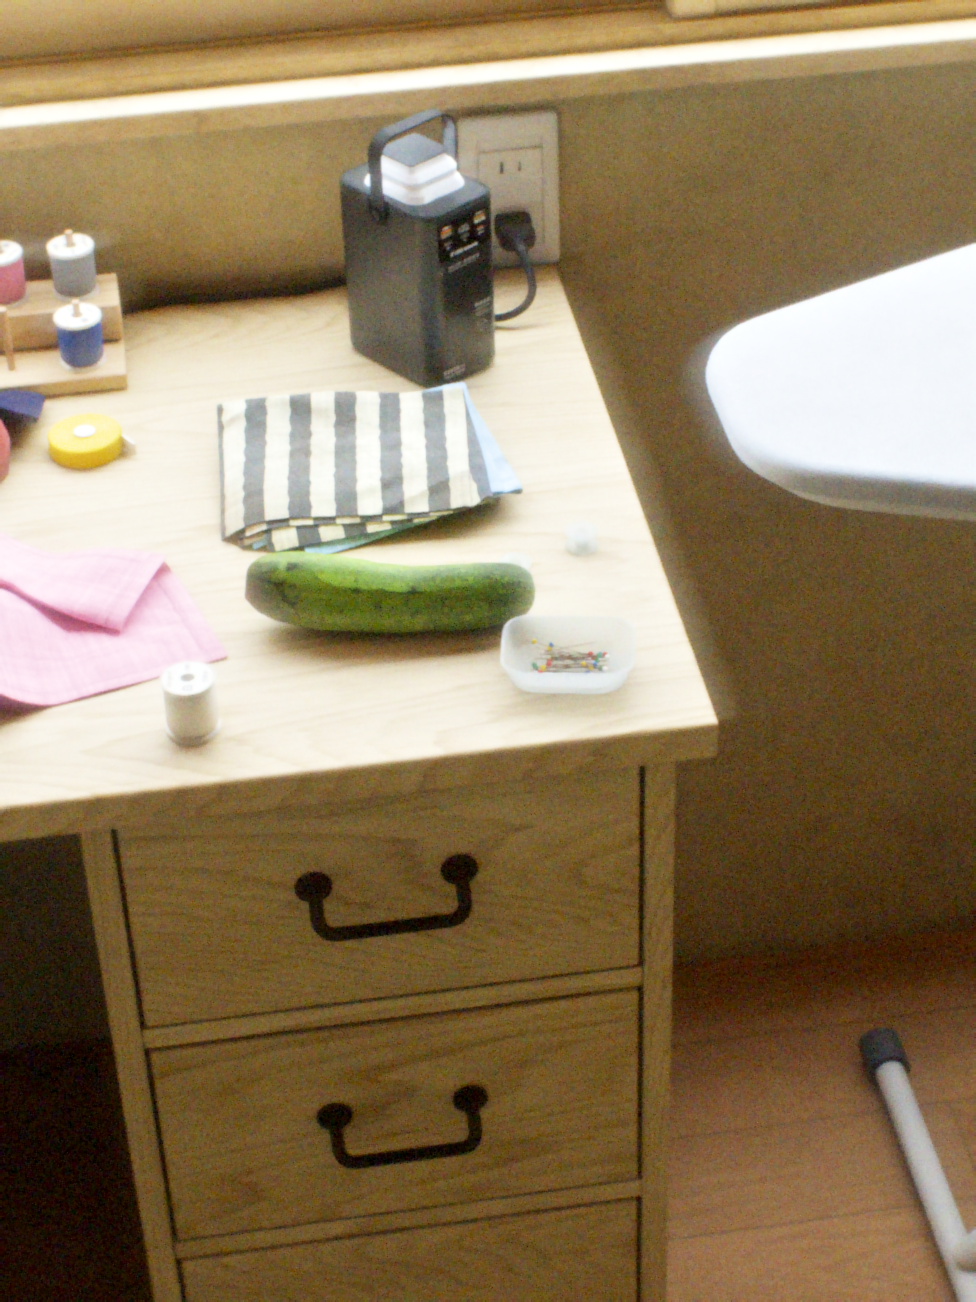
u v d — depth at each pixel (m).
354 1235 1.743
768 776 2.267
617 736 1.498
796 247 1.967
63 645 1.574
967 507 1.551
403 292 1.762
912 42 1.859
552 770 1.504
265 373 1.818
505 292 1.897
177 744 1.501
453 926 1.544
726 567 2.130
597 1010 1.649
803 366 1.651
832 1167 2.189
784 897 2.353
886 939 2.400
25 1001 2.291
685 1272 2.107
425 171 1.729
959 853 2.353
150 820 1.482
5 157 1.831
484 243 1.756
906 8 1.876
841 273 1.986
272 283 1.920
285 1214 1.716
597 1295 1.809
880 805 2.305
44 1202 2.183
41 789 1.473
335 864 1.547
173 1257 1.724
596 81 1.840
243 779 1.476
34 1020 2.305
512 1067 1.667
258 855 1.535
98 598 1.592
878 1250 2.118
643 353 2.001
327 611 1.553
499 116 1.863
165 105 1.811
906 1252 2.116
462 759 1.489
